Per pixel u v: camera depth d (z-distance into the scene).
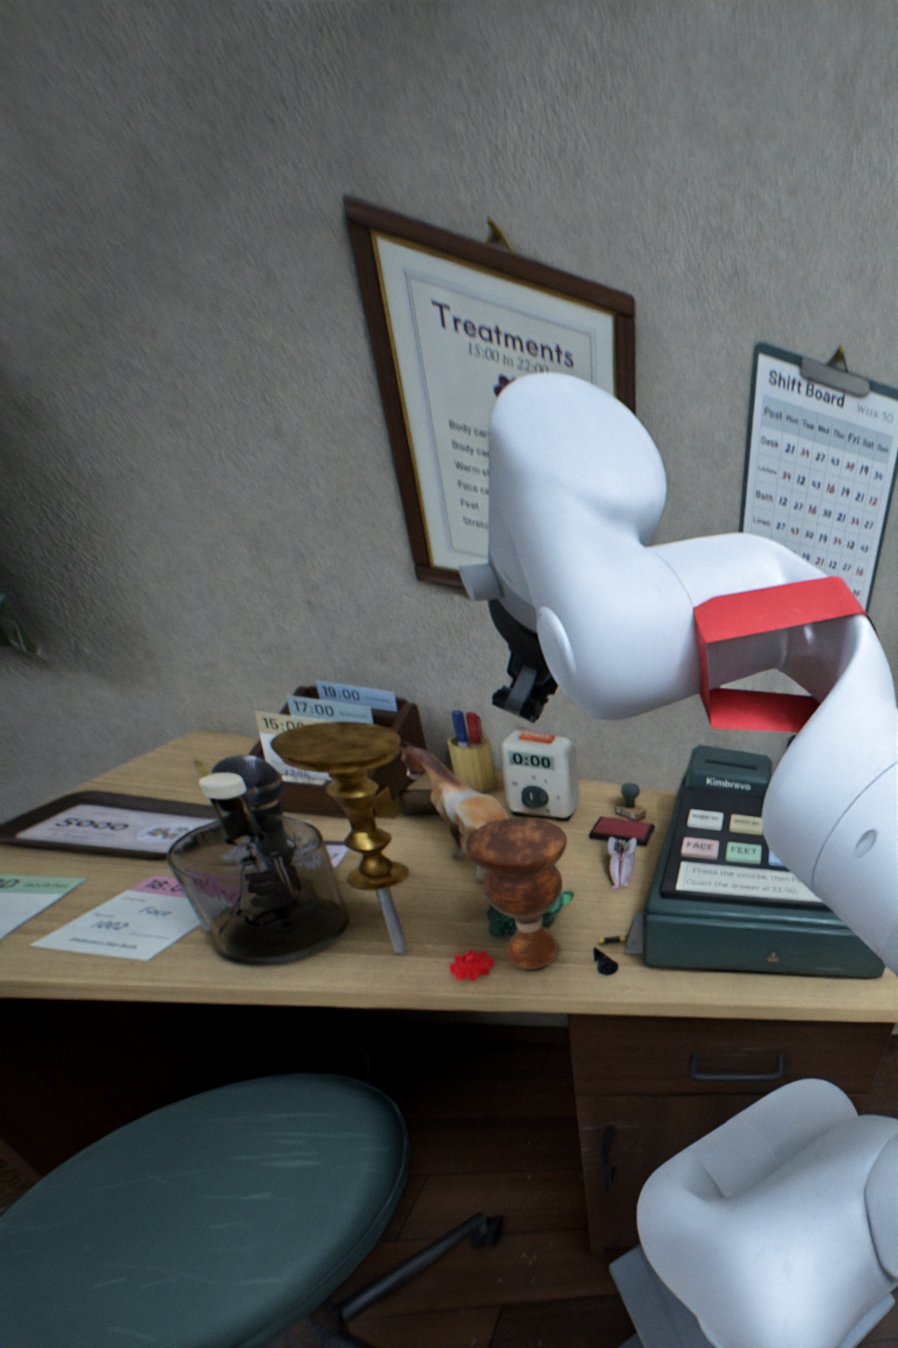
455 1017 1.359
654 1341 0.550
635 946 0.767
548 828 0.640
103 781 0.778
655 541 0.874
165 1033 0.890
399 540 0.822
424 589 0.861
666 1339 0.554
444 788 0.756
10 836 0.666
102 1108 0.810
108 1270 0.573
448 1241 1.001
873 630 0.288
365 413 0.741
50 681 0.850
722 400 0.792
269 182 0.624
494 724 0.989
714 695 0.318
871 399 0.815
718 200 0.686
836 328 0.769
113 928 0.611
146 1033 0.861
